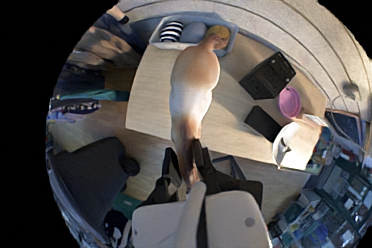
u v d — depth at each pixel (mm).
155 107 287
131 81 807
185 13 148
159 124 306
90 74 250
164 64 246
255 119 305
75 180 207
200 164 94
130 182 1196
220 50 209
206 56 80
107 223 576
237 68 282
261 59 276
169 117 304
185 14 154
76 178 225
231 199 58
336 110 366
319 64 188
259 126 314
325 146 851
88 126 793
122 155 976
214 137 345
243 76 293
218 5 112
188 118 109
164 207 58
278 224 2020
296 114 327
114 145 853
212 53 84
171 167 103
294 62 276
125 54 230
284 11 67
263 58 275
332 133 793
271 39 213
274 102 332
